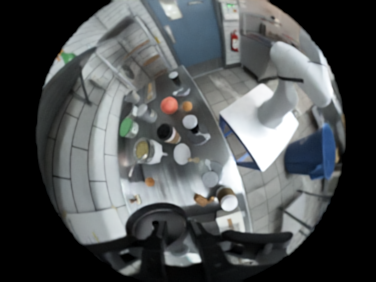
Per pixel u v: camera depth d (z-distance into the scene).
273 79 1.154
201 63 1.428
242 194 0.247
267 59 0.672
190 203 0.290
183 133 0.386
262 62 0.806
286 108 0.184
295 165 0.524
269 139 0.331
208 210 0.262
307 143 0.370
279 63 0.103
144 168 0.393
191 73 1.621
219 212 0.229
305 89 0.070
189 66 1.444
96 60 0.240
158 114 0.463
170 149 0.382
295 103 0.141
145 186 0.364
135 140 0.464
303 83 0.066
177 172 0.344
